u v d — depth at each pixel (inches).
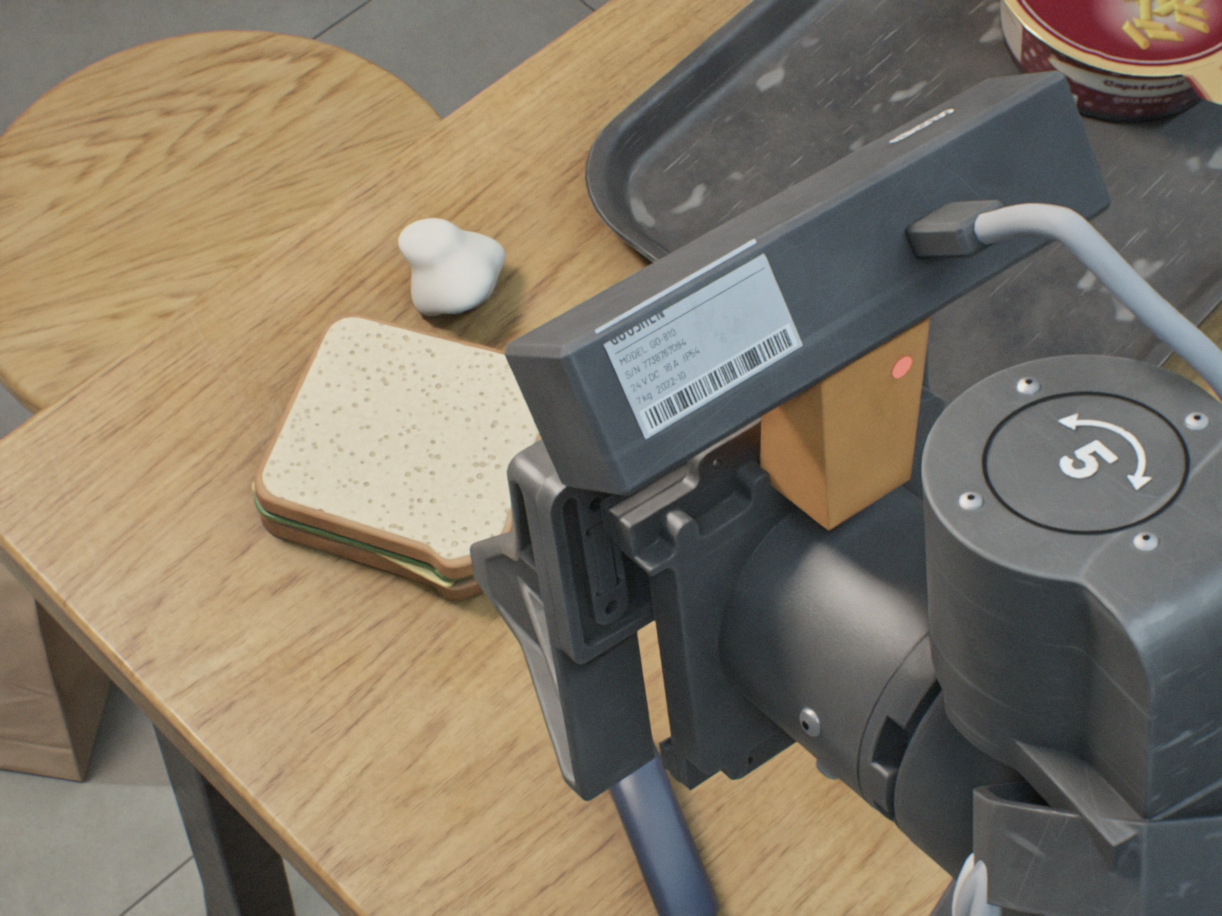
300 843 40.43
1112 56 46.88
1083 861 17.23
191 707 41.63
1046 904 17.45
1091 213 19.57
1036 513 16.85
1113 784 17.25
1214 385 17.42
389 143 62.72
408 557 42.41
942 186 18.88
